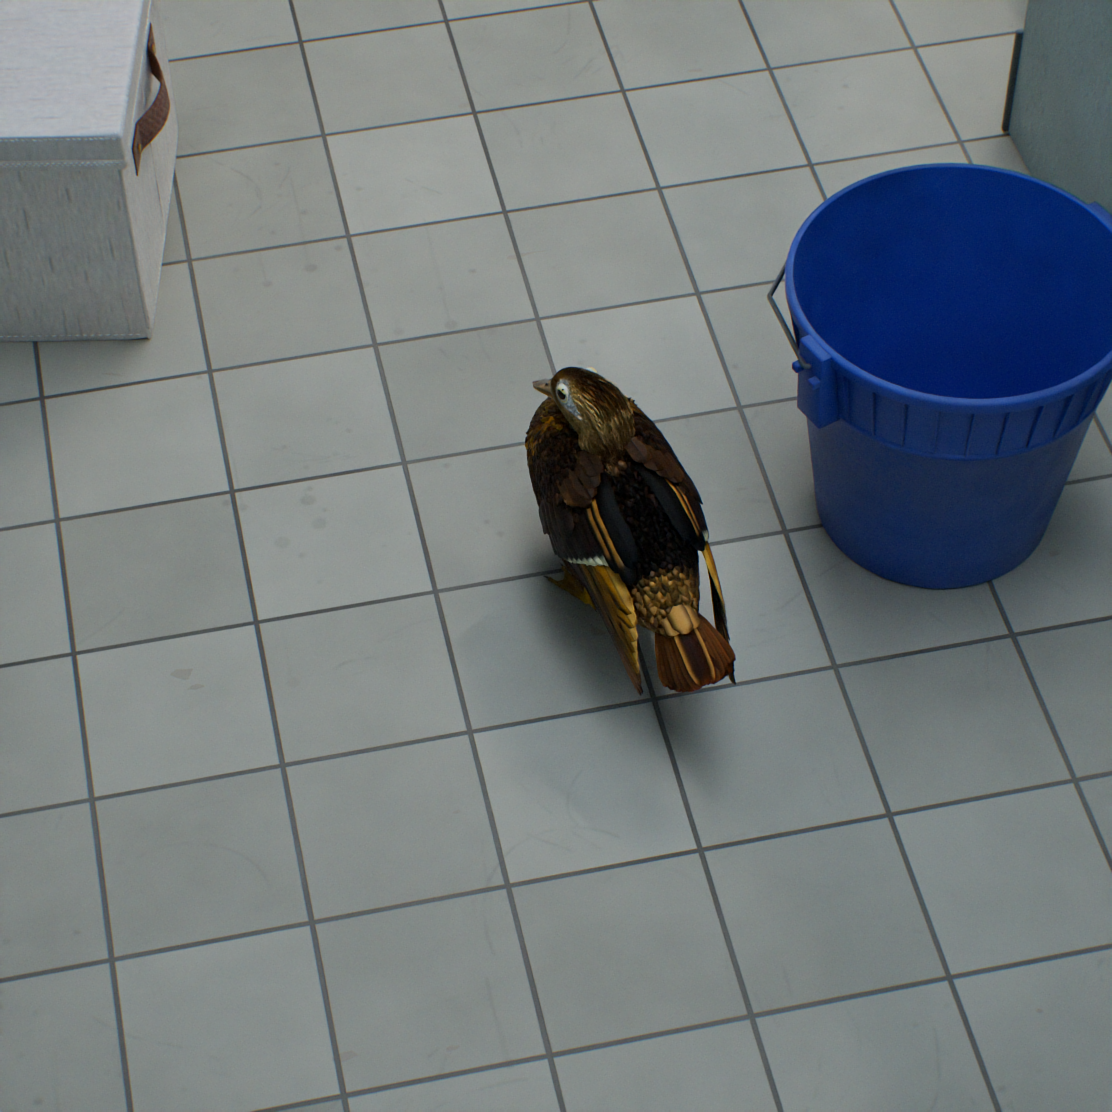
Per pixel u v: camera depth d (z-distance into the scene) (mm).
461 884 2000
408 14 2703
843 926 1970
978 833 2023
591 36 2675
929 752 2075
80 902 1994
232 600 2189
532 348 2380
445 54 2659
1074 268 2139
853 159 2543
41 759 2084
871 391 1988
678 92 2614
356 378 2358
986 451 2020
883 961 1949
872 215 2153
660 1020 1919
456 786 2060
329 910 1986
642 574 2033
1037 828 2025
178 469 2288
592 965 1951
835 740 2084
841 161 2542
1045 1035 1906
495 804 2048
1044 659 2134
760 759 2073
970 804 2041
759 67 2638
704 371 2357
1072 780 2055
